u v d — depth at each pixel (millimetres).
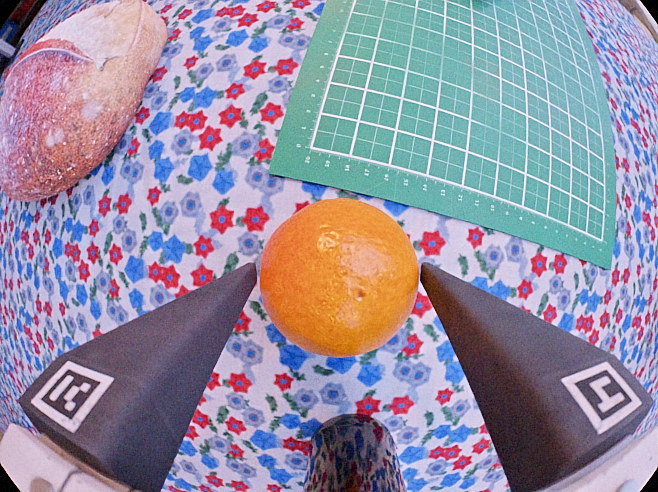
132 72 153
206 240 189
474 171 182
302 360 187
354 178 184
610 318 179
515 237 183
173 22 192
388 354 185
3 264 199
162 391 53
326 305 111
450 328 95
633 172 178
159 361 57
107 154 179
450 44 183
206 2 192
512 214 181
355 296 111
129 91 158
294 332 122
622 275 179
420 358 185
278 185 188
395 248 121
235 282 112
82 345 56
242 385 188
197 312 83
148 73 174
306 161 185
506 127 181
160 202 190
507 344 62
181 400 61
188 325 75
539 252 183
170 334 69
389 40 184
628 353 177
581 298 181
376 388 185
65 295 193
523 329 67
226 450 188
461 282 107
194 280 189
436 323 185
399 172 183
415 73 183
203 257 189
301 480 186
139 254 191
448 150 183
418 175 183
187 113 190
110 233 192
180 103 191
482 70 182
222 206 189
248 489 187
